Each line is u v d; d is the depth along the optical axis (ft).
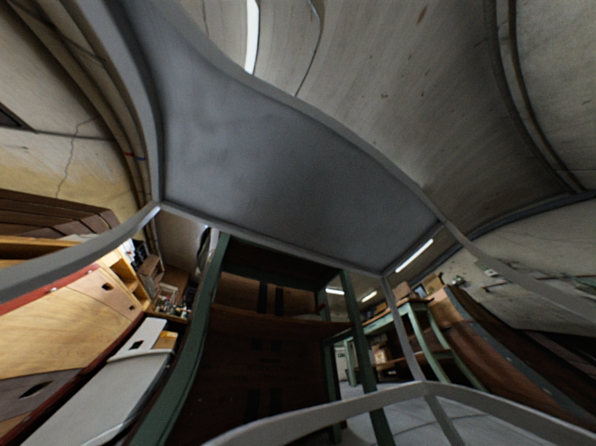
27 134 3.975
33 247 3.052
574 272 7.826
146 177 5.818
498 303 7.700
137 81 0.866
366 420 2.070
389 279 13.978
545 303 7.031
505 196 8.367
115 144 5.023
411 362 1.681
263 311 2.729
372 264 2.588
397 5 3.774
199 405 1.502
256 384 1.831
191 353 1.038
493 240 9.527
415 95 4.823
